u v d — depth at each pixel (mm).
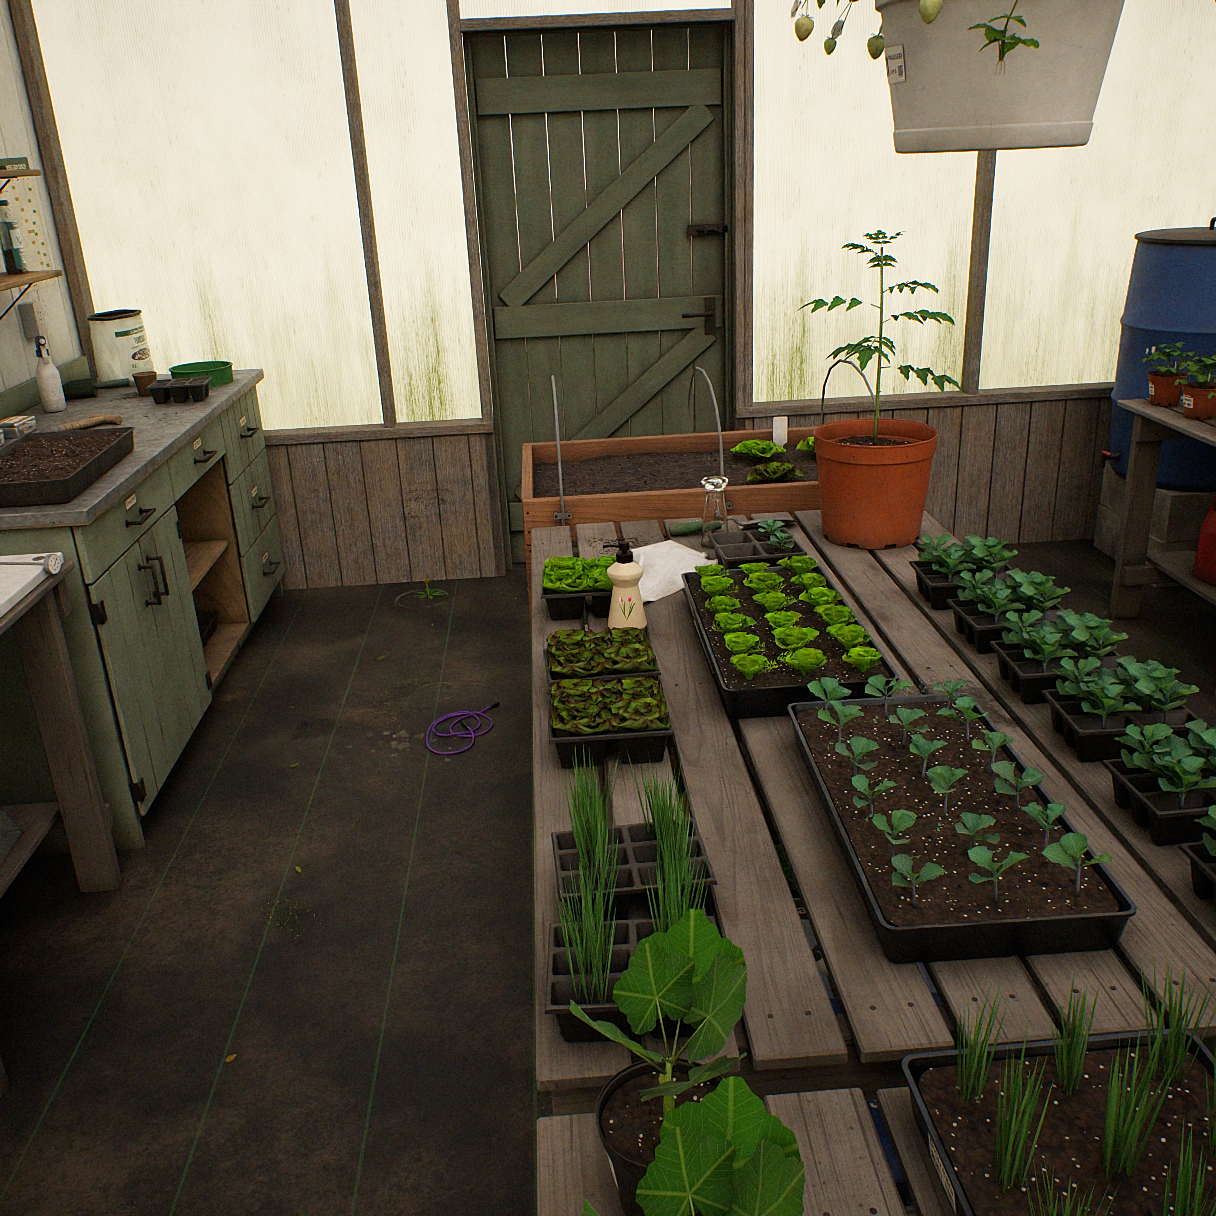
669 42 4085
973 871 1324
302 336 4348
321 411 4457
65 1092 2134
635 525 2759
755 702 1784
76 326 4207
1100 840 1451
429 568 4627
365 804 3047
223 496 3847
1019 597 1995
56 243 4078
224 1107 2083
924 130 1174
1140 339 4074
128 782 2825
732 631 1962
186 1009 2331
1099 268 4454
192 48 3967
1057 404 4550
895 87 1200
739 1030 1193
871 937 1294
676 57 4105
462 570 4640
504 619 4226
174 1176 1944
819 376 4537
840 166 4252
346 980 2393
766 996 1212
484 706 3562
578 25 3940
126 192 4122
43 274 3514
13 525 2549
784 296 4413
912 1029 1158
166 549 3151
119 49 3954
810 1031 1161
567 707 1685
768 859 1444
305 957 2468
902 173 4275
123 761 2803
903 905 1269
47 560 2408
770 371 4516
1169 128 4280
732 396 4534
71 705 2545
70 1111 2090
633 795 1602
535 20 3926
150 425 3374
